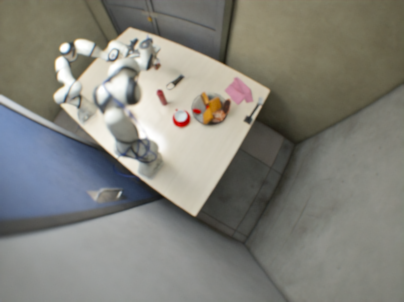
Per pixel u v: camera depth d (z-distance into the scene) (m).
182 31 1.389
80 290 0.208
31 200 0.325
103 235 0.481
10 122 0.517
